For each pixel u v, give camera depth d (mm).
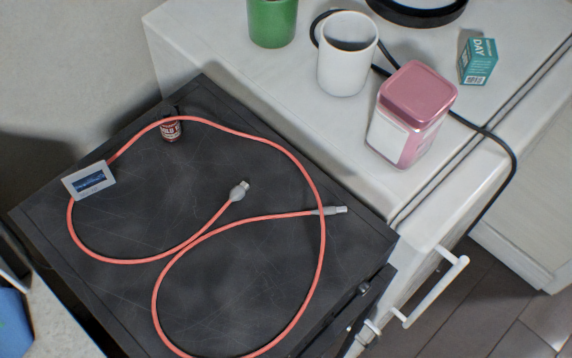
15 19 726
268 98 779
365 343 911
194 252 586
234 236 596
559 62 828
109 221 603
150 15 857
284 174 636
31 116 863
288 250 589
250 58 816
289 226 603
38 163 947
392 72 805
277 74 801
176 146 653
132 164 640
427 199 709
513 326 1476
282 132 751
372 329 825
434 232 683
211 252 587
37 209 610
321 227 591
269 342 540
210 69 804
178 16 856
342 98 780
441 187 716
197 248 589
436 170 725
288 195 622
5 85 785
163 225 602
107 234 596
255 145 655
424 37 841
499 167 733
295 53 821
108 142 655
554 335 1464
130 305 557
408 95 638
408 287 924
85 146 1011
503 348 1446
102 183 614
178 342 539
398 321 1480
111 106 992
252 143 657
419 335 1462
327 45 703
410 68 658
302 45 830
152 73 1017
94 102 952
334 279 573
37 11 744
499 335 1463
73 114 932
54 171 992
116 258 582
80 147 1003
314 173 637
